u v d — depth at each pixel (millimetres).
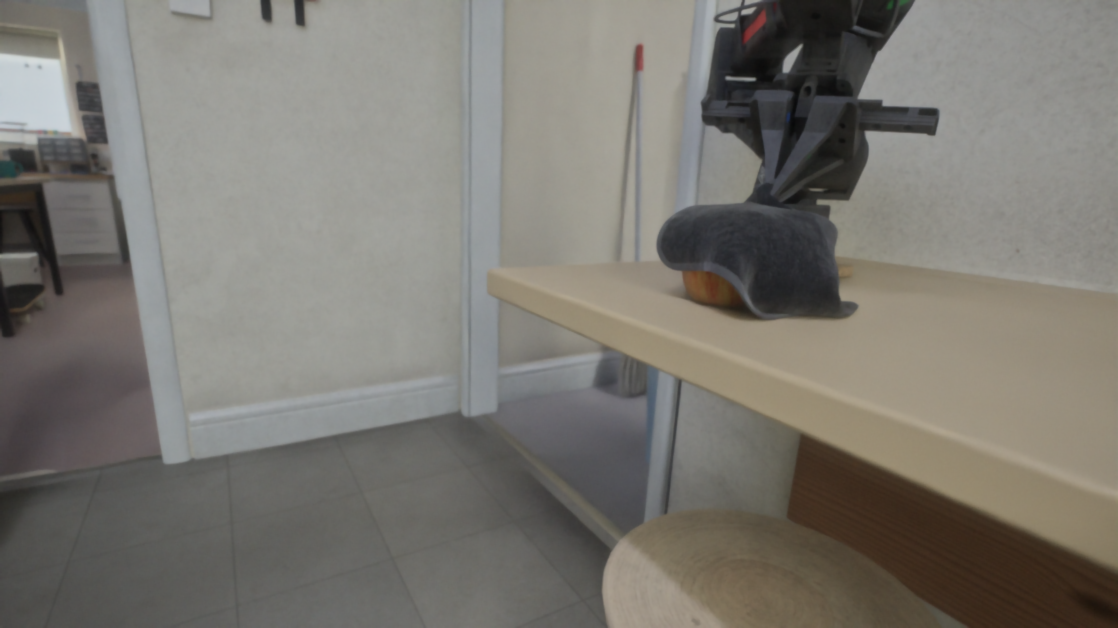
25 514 1333
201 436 1609
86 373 2253
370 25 1579
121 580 1132
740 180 864
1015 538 583
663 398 1049
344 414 1808
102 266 4683
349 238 1694
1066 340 331
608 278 491
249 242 1561
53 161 4723
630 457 1725
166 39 1361
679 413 1037
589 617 1081
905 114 399
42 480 1479
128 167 1373
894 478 686
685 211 405
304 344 1704
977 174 596
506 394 2109
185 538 1268
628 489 1544
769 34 577
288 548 1247
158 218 1442
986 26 577
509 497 1482
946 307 418
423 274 1841
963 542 626
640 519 1407
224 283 1555
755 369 265
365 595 1116
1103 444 190
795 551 598
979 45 583
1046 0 534
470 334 1899
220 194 1497
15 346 2555
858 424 224
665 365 320
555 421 1966
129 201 1392
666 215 2309
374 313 1790
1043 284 552
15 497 1399
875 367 265
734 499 942
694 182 933
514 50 1809
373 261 1748
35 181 3202
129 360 2427
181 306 1516
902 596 536
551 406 2097
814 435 242
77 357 2441
